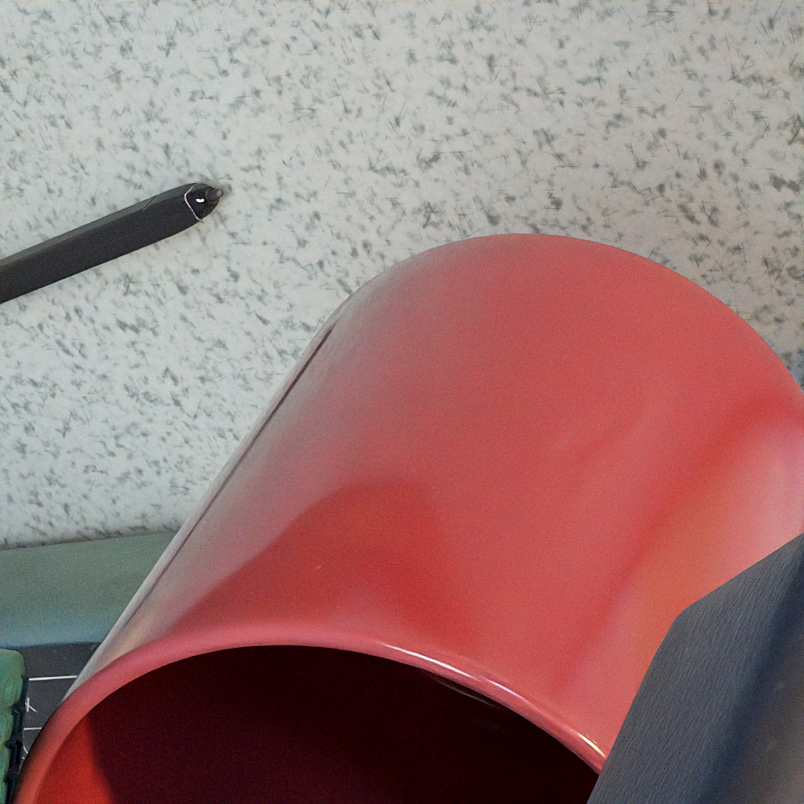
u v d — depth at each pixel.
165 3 0.394
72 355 0.454
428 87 0.381
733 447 0.273
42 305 0.450
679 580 0.245
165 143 0.413
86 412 0.462
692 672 0.091
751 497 0.269
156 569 0.254
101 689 0.230
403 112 0.386
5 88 0.421
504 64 0.372
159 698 0.281
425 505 0.238
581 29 0.363
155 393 0.450
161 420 0.454
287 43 0.388
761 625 0.083
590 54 0.365
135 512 0.473
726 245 0.374
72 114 0.418
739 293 0.379
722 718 0.082
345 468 0.248
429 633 0.219
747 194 0.367
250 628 0.221
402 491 0.241
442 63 0.377
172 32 0.397
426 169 0.391
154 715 0.280
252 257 0.419
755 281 0.376
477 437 0.251
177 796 0.283
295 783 0.305
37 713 0.458
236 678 0.303
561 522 0.241
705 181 0.369
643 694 0.098
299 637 0.220
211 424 0.449
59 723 0.234
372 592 0.224
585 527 0.242
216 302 0.430
